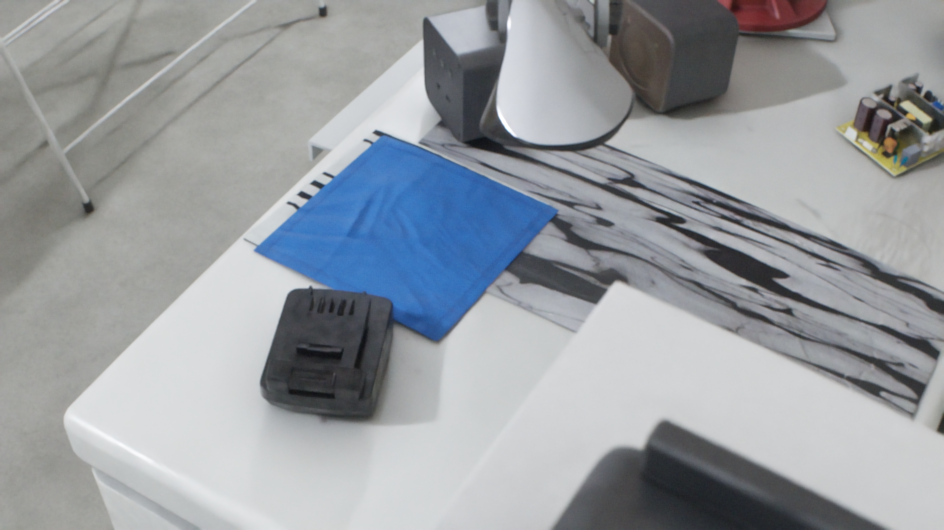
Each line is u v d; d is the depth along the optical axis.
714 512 0.231
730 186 0.997
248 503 0.825
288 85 2.447
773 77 1.087
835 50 1.116
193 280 2.130
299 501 0.825
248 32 2.566
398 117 1.053
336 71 2.470
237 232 2.196
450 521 0.273
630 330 0.304
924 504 0.272
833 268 0.938
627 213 0.975
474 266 0.939
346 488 0.830
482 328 0.908
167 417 0.868
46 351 2.048
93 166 2.321
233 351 0.902
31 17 2.650
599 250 0.950
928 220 0.975
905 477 0.277
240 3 2.636
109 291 2.123
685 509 0.231
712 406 0.290
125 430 0.863
